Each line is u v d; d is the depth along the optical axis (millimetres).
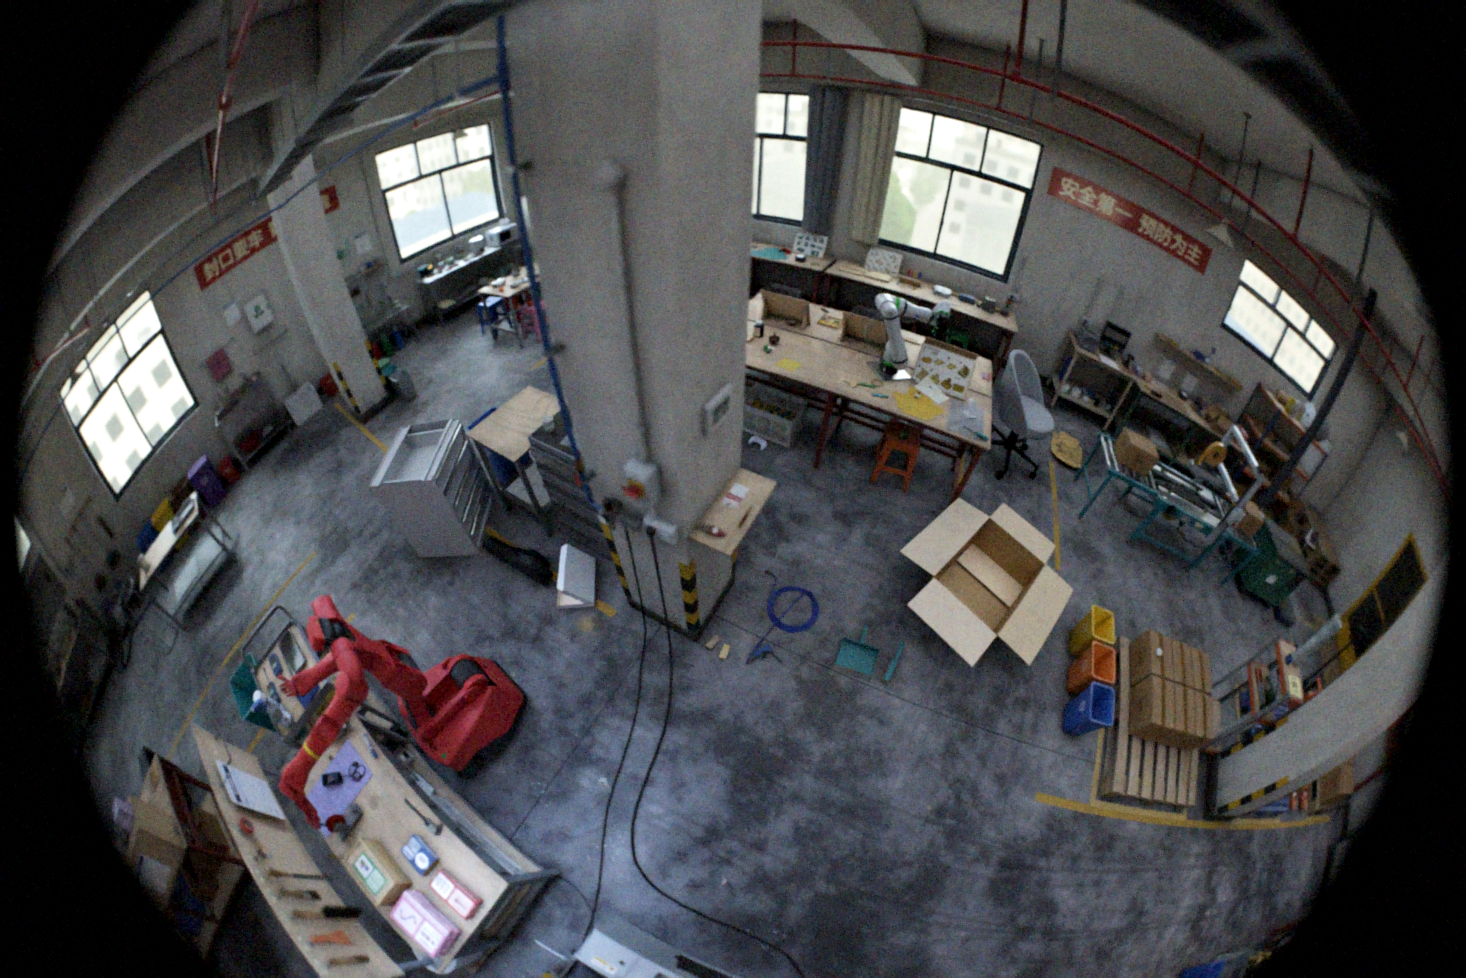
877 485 3487
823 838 1729
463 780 1782
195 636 1766
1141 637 2110
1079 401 4251
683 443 1438
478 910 884
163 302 1588
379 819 1029
